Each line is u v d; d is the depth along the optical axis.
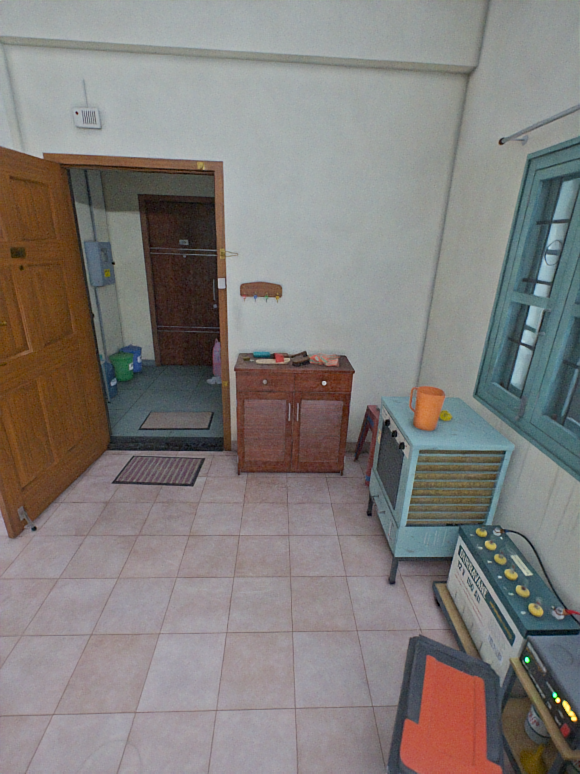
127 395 4.224
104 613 1.779
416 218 2.587
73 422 2.663
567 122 1.503
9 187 2.002
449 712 1.021
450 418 1.907
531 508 1.671
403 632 1.744
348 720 1.414
